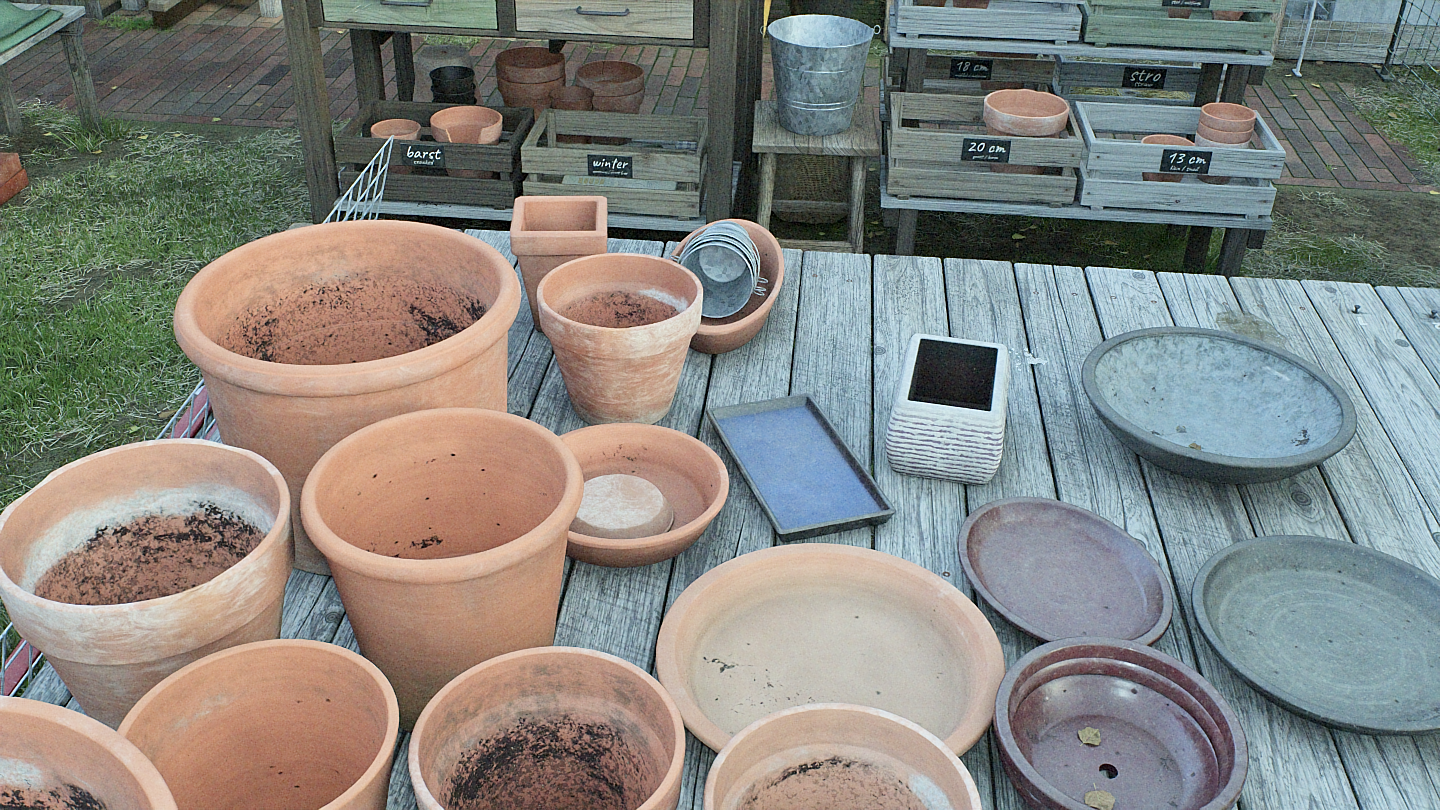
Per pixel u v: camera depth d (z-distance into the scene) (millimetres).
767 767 1070
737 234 1938
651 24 3142
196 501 1254
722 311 1906
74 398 2989
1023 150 3202
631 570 1458
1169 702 1263
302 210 3876
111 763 849
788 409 1714
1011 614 1370
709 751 1244
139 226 3758
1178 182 3275
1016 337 1900
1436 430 1721
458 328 1576
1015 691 1237
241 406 1334
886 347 1868
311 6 3198
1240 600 1421
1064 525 1521
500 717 1089
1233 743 1176
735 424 1685
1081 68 3666
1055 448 1670
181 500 1253
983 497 1581
